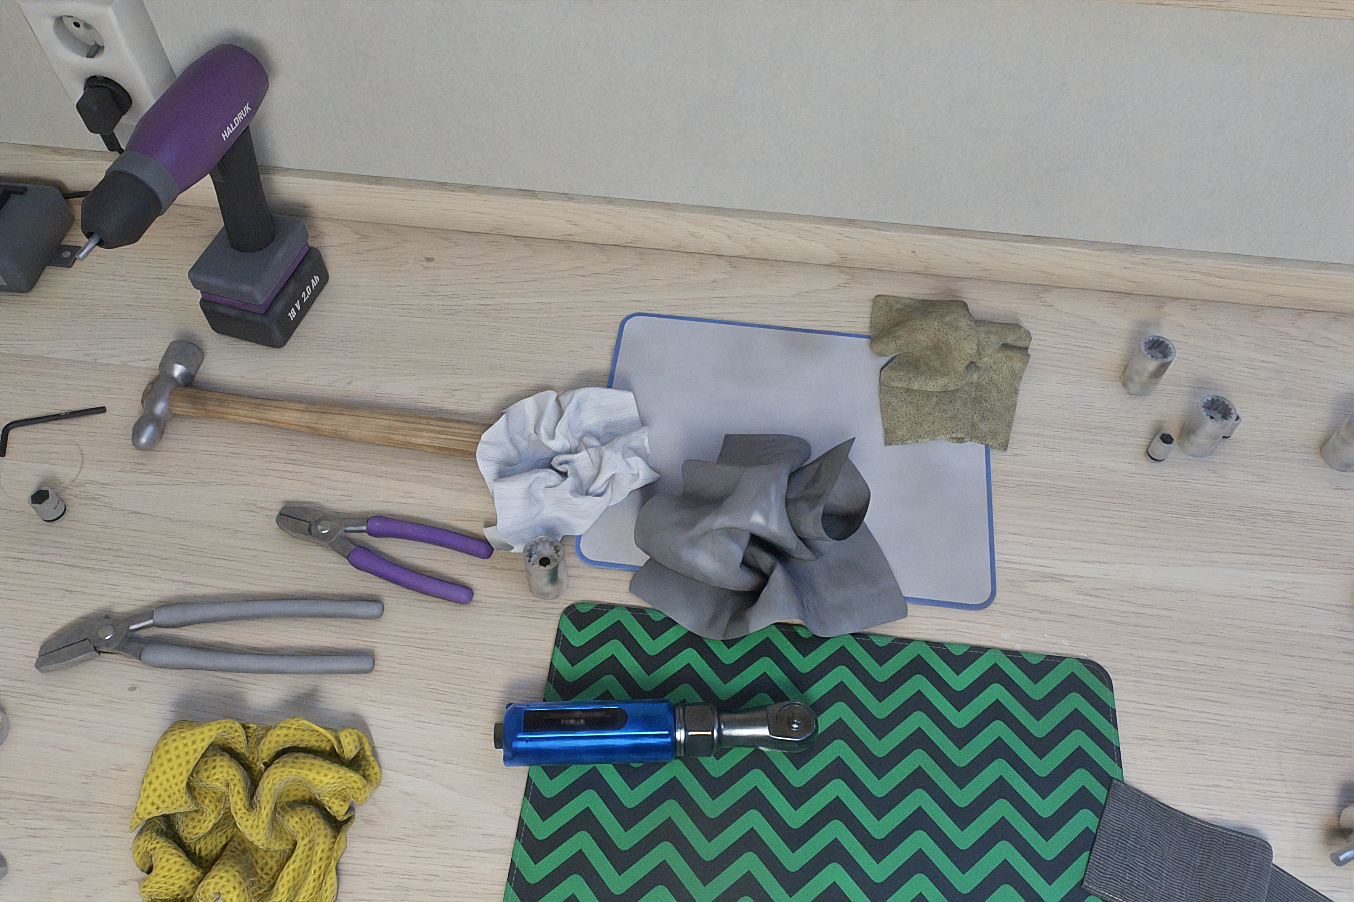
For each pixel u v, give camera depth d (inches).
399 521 33.30
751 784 29.14
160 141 30.59
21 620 31.87
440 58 35.54
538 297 39.38
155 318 38.62
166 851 26.97
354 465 35.12
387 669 31.11
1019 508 34.44
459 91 36.55
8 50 37.42
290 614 31.64
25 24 36.42
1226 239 37.83
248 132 33.90
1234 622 32.23
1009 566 33.24
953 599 32.43
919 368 36.58
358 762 29.27
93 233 29.85
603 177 38.91
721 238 39.93
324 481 34.75
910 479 34.87
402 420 34.97
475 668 31.16
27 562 32.97
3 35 36.91
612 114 36.57
